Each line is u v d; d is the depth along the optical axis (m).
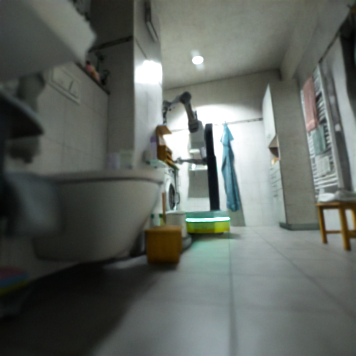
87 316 0.560
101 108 1.500
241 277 0.840
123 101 1.561
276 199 2.725
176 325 0.505
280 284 0.744
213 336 0.454
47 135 1.013
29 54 0.602
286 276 0.826
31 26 0.510
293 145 2.445
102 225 0.787
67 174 0.821
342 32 1.340
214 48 2.828
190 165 3.455
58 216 0.619
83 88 1.313
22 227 0.499
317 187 2.073
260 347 0.409
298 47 2.461
